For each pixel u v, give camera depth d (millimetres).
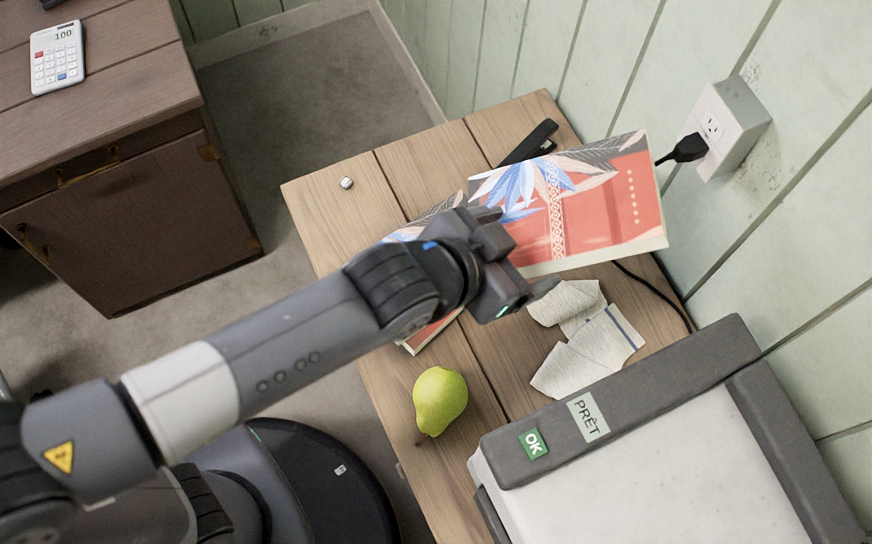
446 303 609
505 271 678
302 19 2102
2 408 398
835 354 785
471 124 1181
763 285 876
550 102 1206
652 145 1000
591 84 1094
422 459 965
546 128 1106
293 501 925
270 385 505
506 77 1405
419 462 964
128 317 1771
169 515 608
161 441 456
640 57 941
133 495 570
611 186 745
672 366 796
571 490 772
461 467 963
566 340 1041
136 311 1778
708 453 793
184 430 467
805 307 809
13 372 1696
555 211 765
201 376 478
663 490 775
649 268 1091
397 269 569
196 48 2001
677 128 922
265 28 2064
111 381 1703
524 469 746
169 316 1777
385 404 993
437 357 1023
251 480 926
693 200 956
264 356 502
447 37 1635
